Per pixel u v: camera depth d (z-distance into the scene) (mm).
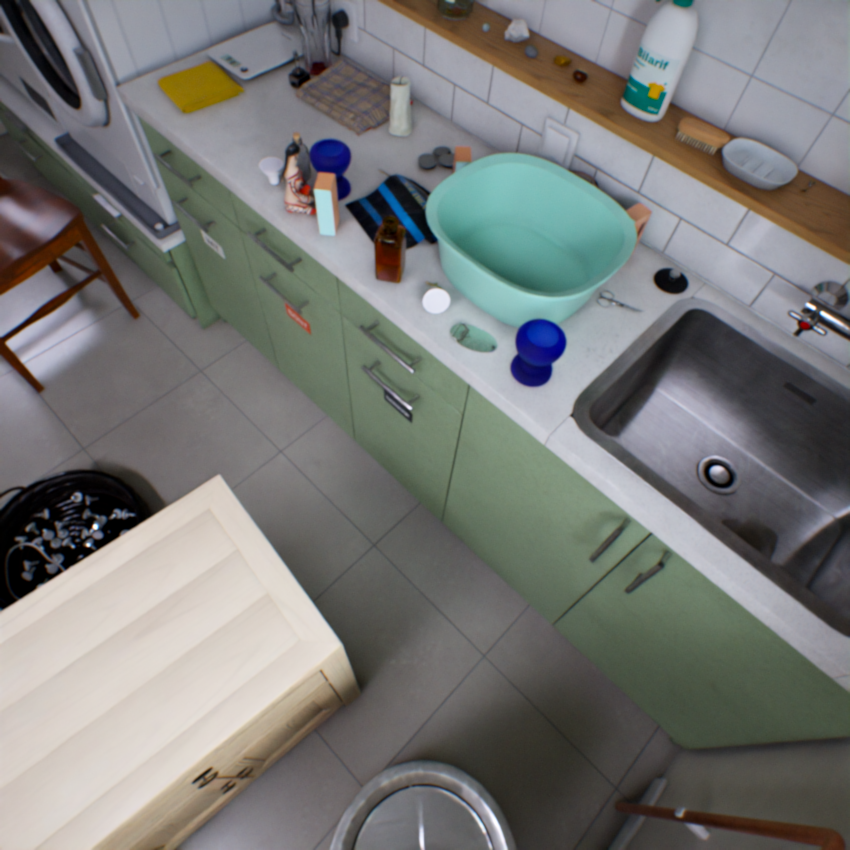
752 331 1128
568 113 1182
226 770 1087
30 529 1753
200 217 1639
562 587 1411
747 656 1021
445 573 1776
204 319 2166
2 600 1580
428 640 1676
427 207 1064
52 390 2032
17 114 2136
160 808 943
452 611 1721
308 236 1203
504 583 1770
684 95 1132
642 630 1247
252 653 969
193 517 1082
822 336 1091
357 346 1406
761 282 1111
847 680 830
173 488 1871
